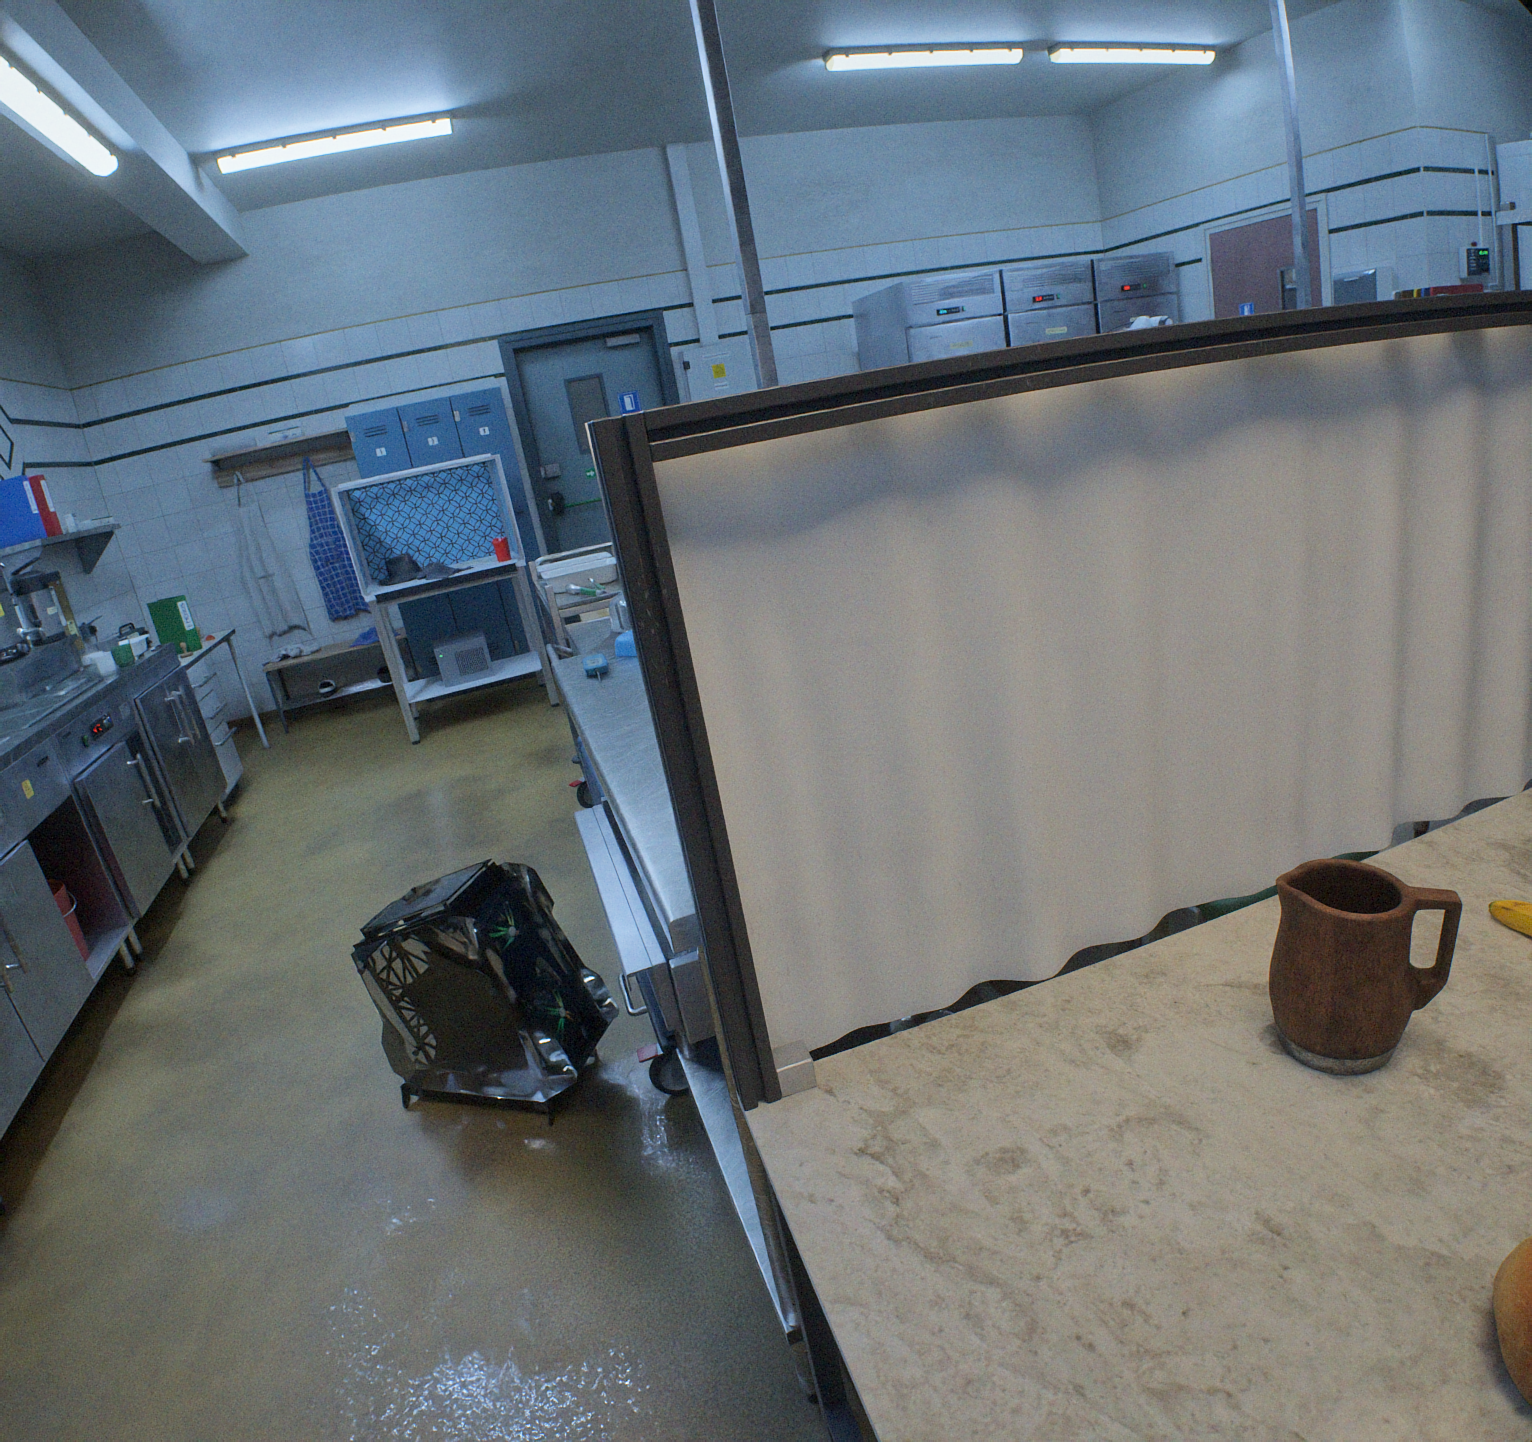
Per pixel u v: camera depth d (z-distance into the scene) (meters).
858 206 6.239
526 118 4.751
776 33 4.195
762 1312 1.449
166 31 2.855
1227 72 5.242
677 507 0.784
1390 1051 0.781
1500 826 1.109
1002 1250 0.706
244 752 5.458
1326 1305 0.595
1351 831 1.122
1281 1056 0.837
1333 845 1.126
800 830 0.909
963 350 5.829
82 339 5.092
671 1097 1.988
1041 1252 0.696
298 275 5.367
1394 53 4.156
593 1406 1.330
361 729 5.458
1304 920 0.779
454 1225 1.731
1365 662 1.046
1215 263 5.859
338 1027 2.463
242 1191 1.894
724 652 0.834
